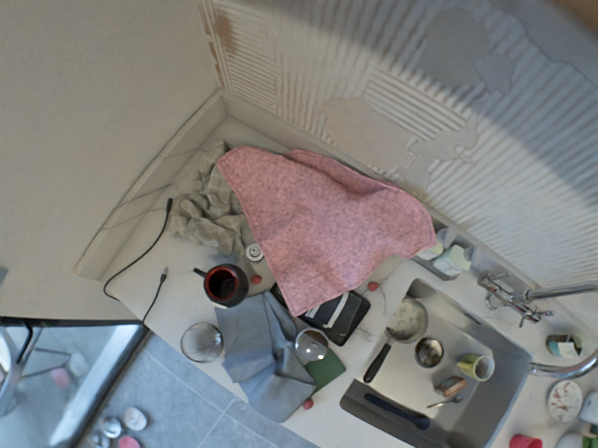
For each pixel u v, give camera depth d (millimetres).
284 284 667
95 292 755
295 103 634
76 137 456
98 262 664
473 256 546
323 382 633
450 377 822
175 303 693
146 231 744
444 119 420
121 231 693
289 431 1385
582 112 242
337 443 596
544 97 270
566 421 563
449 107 394
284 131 732
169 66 561
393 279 707
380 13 327
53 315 618
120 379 1449
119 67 452
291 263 687
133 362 1481
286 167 703
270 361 624
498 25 241
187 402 1425
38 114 357
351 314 671
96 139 503
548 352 635
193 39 567
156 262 721
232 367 631
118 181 629
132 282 706
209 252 729
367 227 606
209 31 558
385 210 610
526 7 200
